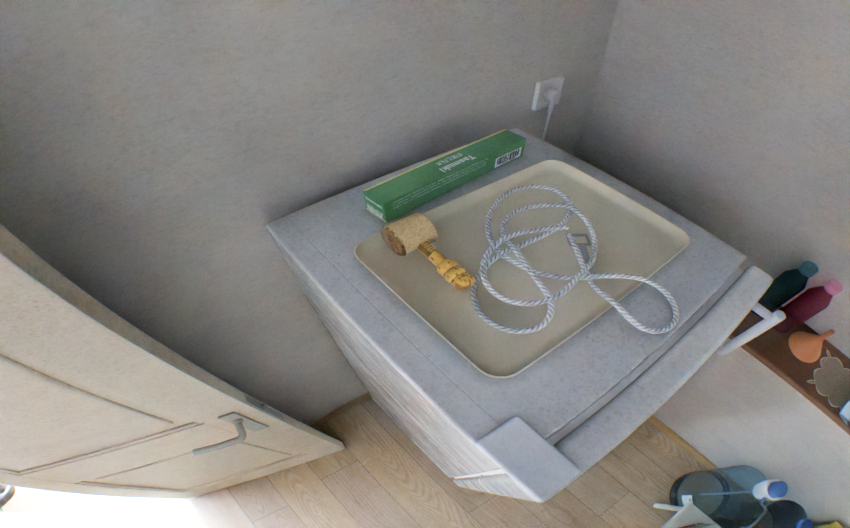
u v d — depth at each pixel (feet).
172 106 1.439
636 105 2.927
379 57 1.833
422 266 1.874
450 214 2.103
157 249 1.921
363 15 1.595
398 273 1.848
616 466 5.044
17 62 0.916
